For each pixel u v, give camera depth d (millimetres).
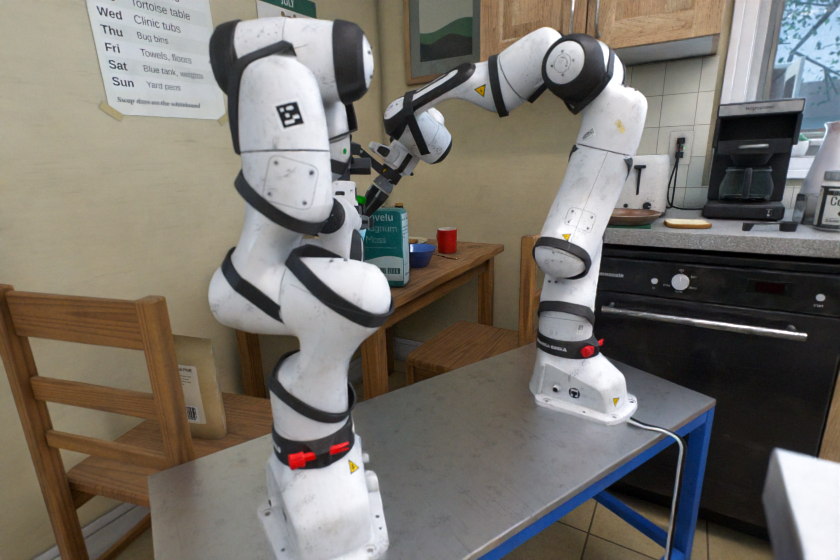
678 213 1473
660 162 1348
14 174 1048
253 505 691
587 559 1258
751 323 1121
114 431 1303
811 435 1114
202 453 1054
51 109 1094
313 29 572
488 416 906
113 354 1277
